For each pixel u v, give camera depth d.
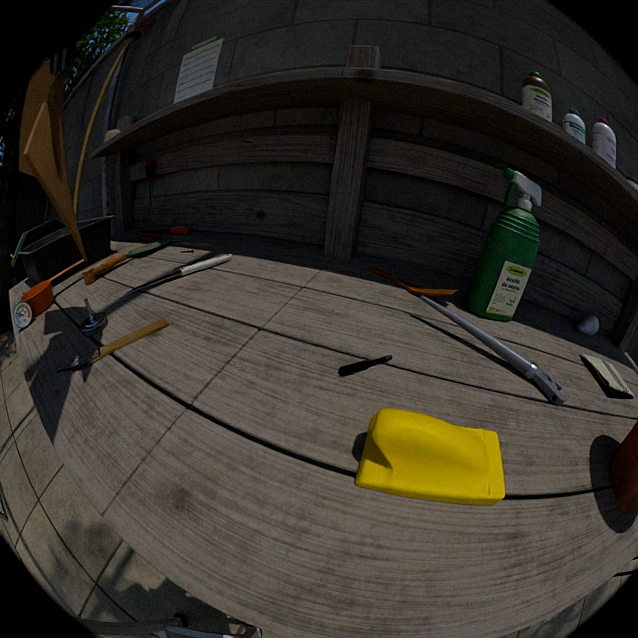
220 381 0.223
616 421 0.178
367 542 0.116
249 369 0.243
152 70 0.410
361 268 0.535
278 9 0.261
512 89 0.278
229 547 0.101
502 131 0.312
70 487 0.470
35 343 0.185
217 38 0.338
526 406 0.225
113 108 0.522
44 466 0.443
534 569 0.068
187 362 0.236
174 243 0.612
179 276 0.417
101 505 0.087
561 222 0.393
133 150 0.648
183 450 0.154
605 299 0.421
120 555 0.362
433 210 0.540
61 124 0.064
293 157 0.536
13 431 0.409
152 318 0.292
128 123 0.524
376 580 0.092
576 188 0.344
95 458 0.117
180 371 0.223
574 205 0.372
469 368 0.280
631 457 0.083
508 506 0.127
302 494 0.144
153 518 0.100
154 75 0.428
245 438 0.176
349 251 0.576
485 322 0.394
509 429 0.198
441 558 0.101
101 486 0.100
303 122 0.504
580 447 0.160
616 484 0.089
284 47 0.367
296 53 0.377
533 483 0.140
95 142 0.649
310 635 0.054
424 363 0.282
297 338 0.299
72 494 0.450
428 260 0.592
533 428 0.196
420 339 0.324
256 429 0.185
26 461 0.364
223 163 0.586
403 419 0.150
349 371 0.249
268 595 0.078
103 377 0.189
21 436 0.442
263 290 0.395
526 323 0.420
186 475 0.137
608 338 0.452
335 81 0.290
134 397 0.182
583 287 0.447
